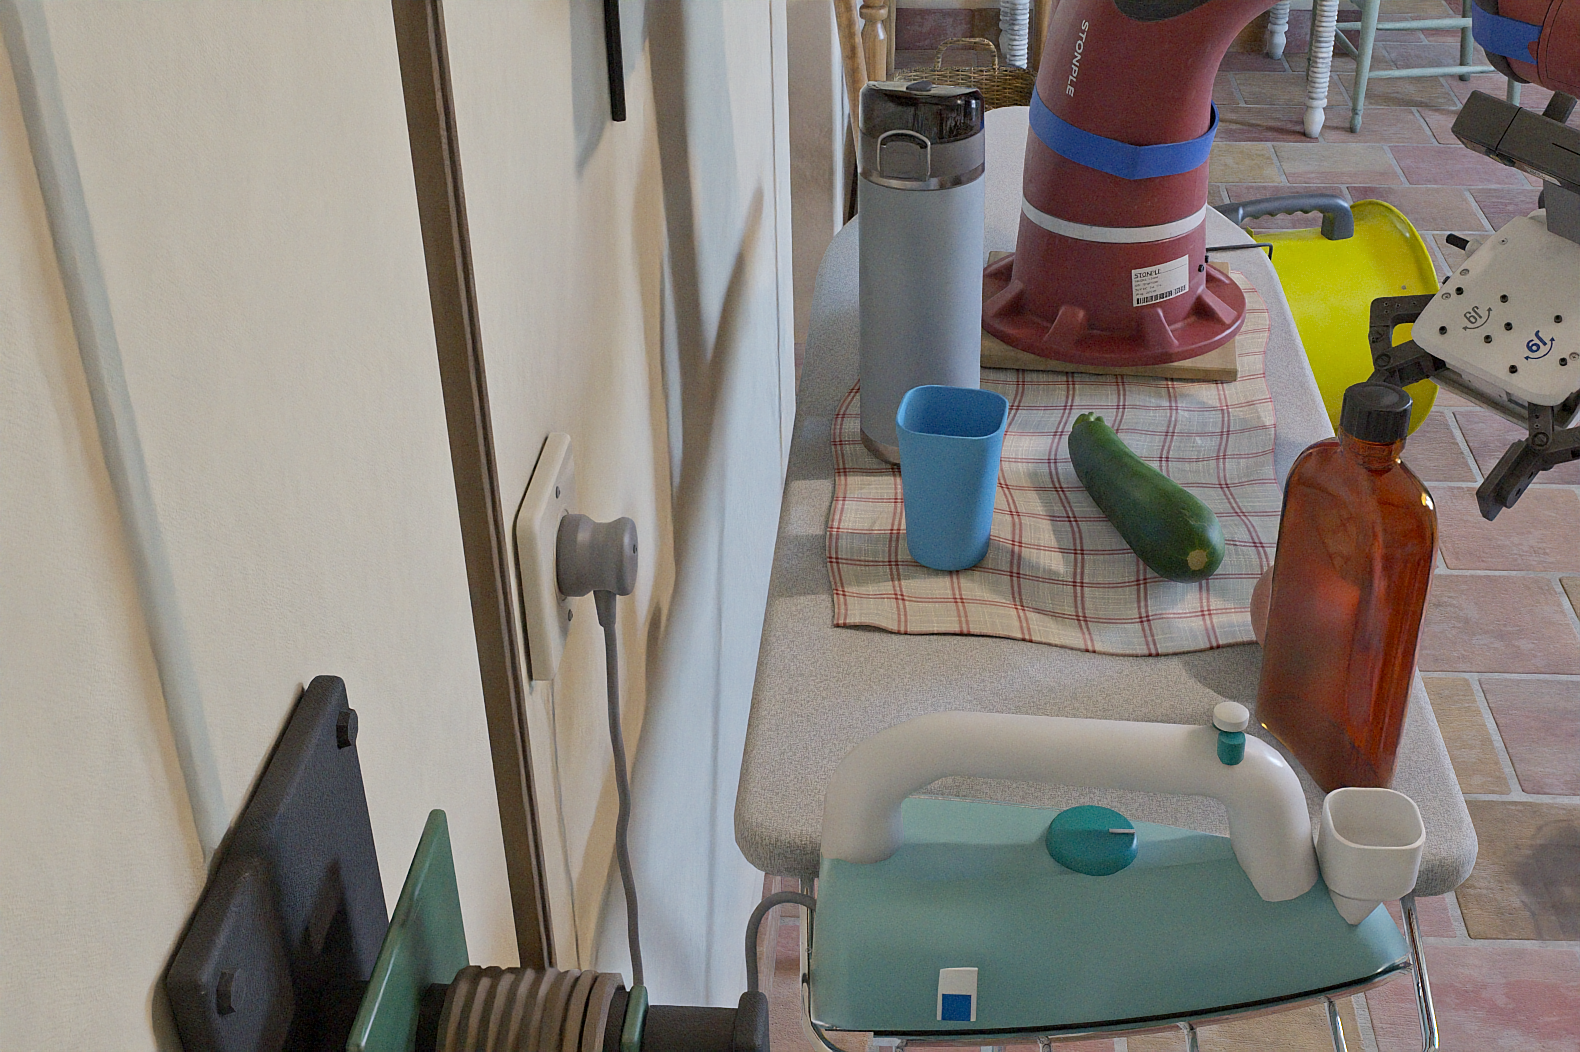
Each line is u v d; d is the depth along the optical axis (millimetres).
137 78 404
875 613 1099
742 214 1673
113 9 391
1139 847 844
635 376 1093
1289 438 1279
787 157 2157
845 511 1202
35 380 361
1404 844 847
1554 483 2937
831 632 1093
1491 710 2444
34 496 362
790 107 3181
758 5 1778
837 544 1167
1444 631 2598
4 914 352
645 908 1175
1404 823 844
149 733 418
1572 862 2188
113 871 400
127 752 407
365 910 544
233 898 444
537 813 497
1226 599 1112
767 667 1066
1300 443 1273
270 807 472
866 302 1200
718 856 1586
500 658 455
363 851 541
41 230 362
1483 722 2422
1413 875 822
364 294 570
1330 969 853
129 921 409
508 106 756
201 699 448
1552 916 2116
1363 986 862
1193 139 1301
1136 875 831
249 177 472
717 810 1571
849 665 1065
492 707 463
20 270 354
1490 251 1070
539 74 813
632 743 1110
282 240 497
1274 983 848
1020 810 867
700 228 1378
